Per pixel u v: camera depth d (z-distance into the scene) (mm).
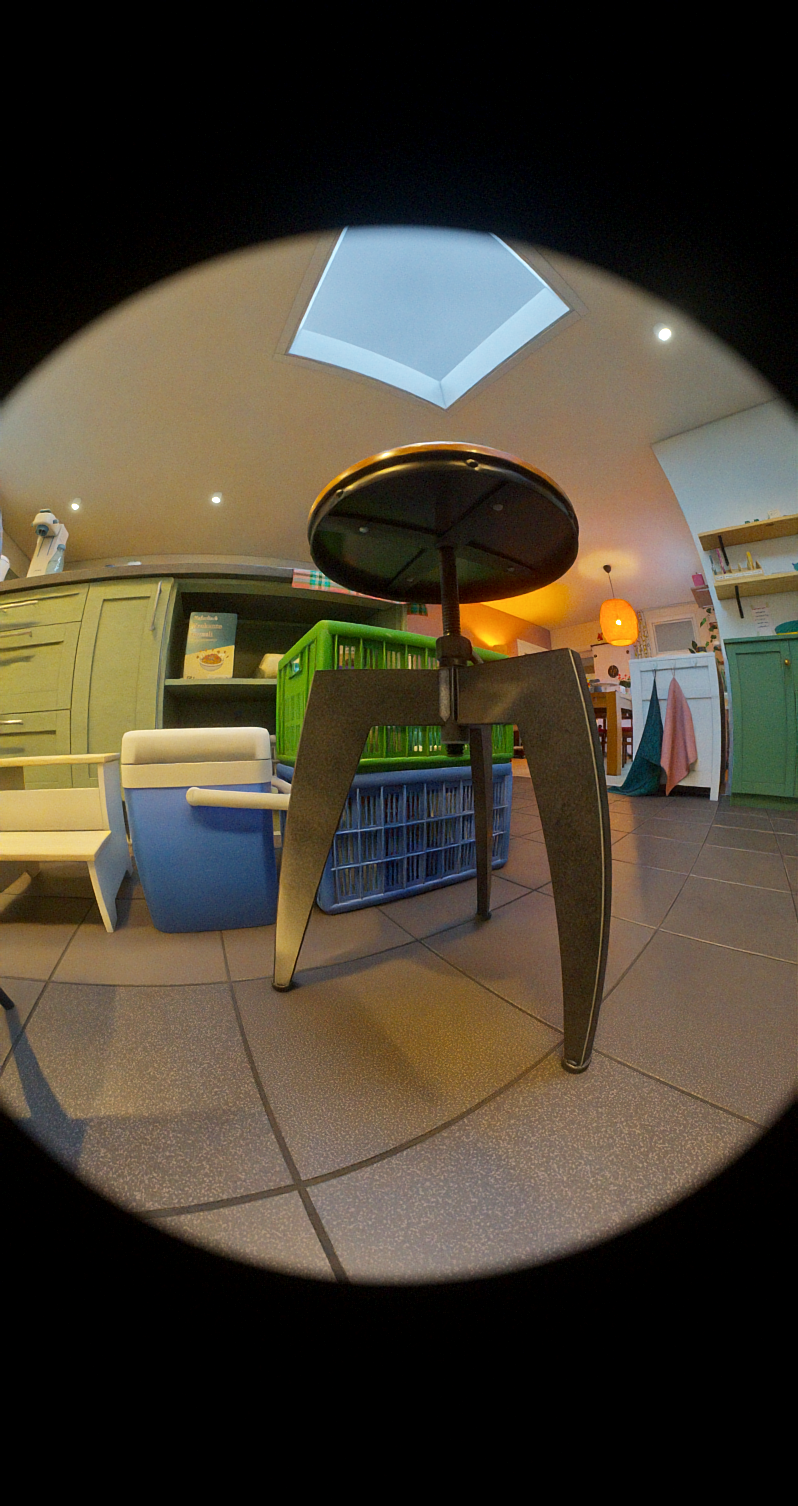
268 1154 102
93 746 719
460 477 215
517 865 798
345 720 333
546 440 1527
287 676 723
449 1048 248
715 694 1172
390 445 1822
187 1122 108
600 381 792
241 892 487
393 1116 158
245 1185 68
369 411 1420
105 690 733
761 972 171
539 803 255
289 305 464
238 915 483
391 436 1711
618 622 3405
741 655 925
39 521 518
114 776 565
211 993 302
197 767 447
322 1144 122
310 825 336
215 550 3147
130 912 441
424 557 368
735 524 884
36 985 166
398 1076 210
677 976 255
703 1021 162
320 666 540
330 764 334
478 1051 238
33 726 578
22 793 352
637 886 557
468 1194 74
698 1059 120
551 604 5089
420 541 329
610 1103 123
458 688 329
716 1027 143
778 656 729
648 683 1577
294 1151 110
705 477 918
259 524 2819
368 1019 301
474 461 182
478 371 1030
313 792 335
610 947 379
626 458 1413
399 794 636
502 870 775
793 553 606
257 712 1470
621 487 1797
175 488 1824
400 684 335
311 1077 201
